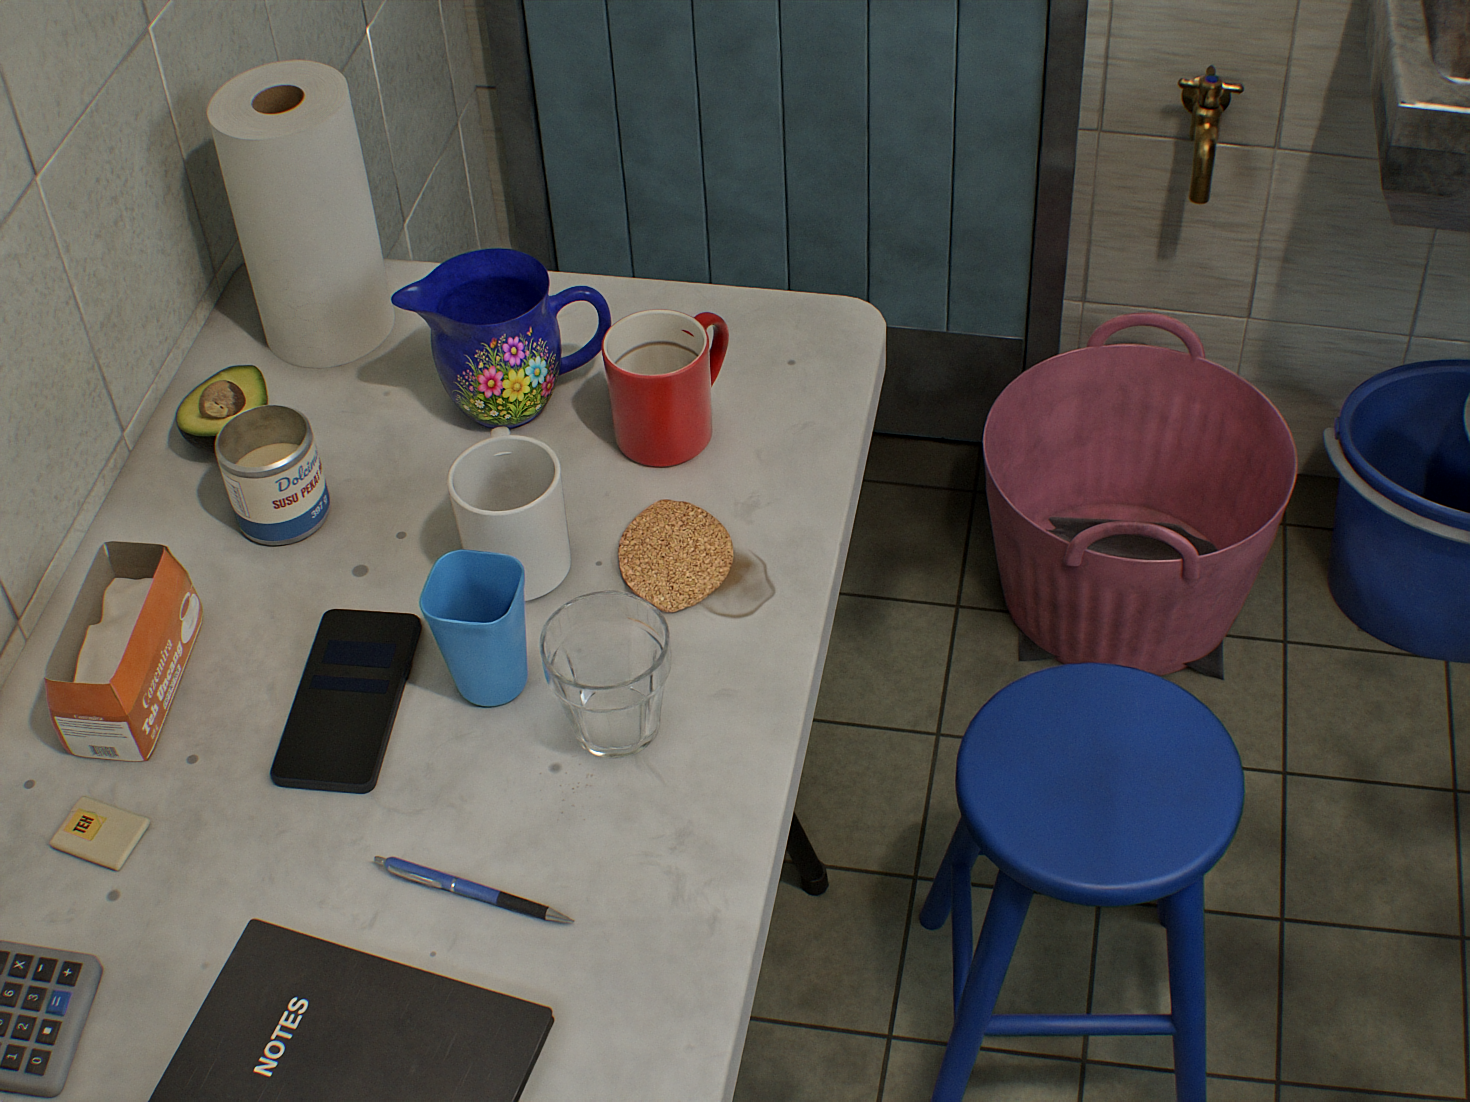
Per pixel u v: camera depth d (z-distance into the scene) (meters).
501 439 1.374
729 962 1.182
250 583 1.416
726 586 1.396
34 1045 1.135
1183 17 2.046
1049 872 1.573
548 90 2.250
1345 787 2.151
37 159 1.320
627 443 1.475
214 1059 1.129
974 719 1.687
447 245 2.250
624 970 1.180
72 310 1.400
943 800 2.164
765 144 2.254
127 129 1.448
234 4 1.604
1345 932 2.019
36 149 1.316
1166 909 1.651
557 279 1.648
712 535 1.426
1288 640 2.305
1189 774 1.637
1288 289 2.285
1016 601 2.280
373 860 1.242
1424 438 2.322
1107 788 1.633
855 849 2.123
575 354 1.524
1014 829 1.605
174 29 1.501
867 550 2.432
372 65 1.942
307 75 1.472
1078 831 1.602
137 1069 1.138
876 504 2.487
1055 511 2.449
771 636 1.363
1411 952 1.997
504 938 1.199
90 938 1.204
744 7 2.121
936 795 2.169
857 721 2.246
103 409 1.467
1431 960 1.989
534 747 1.302
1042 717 1.687
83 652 1.322
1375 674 2.263
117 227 1.453
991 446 2.264
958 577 2.395
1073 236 2.290
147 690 1.292
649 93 2.229
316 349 1.565
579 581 1.406
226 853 1.249
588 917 1.208
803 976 2.014
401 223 2.087
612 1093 1.122
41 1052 1.129
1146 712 1.685
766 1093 1.921
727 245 2.375
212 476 1.497
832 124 2.216
